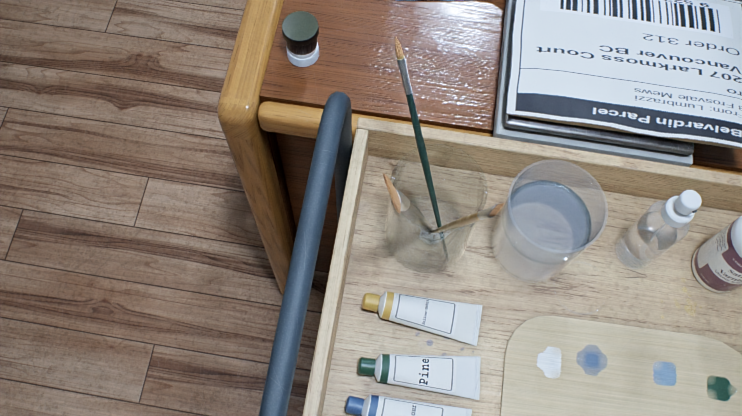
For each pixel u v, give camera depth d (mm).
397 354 623
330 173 522
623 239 657
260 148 823
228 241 1477
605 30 713
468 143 658
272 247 1141
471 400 623
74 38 1662
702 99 685
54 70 1627
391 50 786
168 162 1543
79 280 1438
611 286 665
